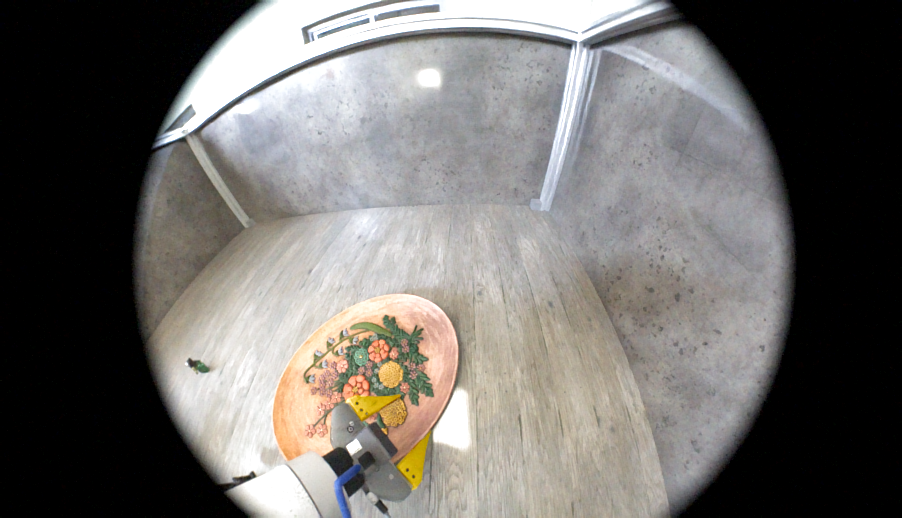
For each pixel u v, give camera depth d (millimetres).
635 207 283
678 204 191
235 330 311
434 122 497
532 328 357
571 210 530
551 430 223
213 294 385
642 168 251
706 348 138
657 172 220
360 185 649
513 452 205
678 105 146
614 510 115
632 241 298
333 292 420
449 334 326
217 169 473
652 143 216
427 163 600
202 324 300
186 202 370
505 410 252
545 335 345
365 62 345
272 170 547
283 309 374
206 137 356
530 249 530
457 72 388
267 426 189
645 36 140
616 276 346
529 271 469
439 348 317
